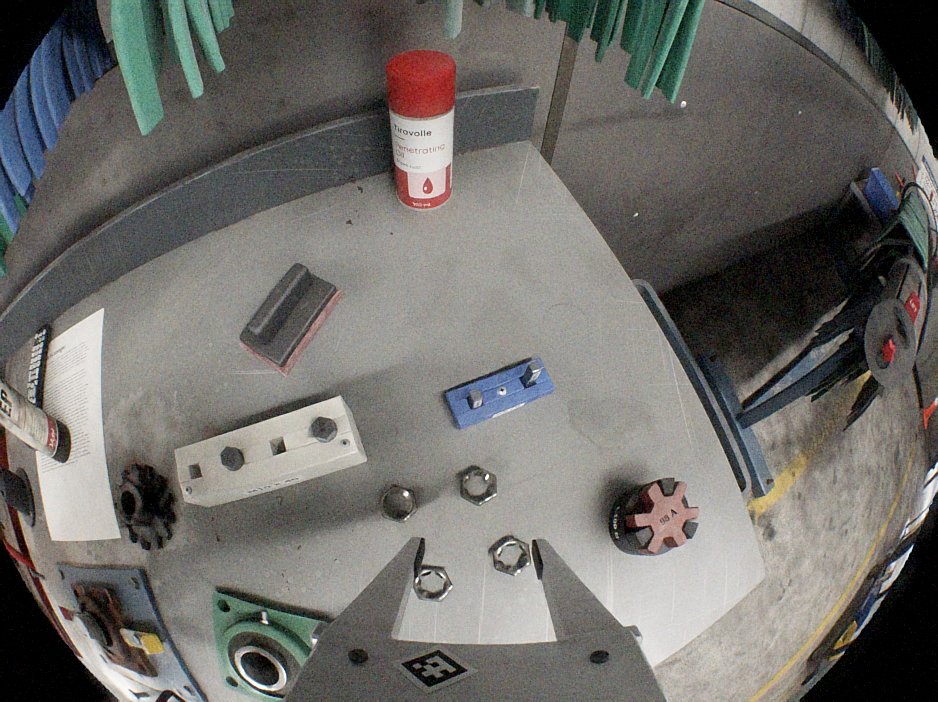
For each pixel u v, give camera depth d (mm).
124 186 351
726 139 745
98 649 150
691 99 600
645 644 262
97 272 385
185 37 86
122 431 329
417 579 291
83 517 268
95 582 222
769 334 1457
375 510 322
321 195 478
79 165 279
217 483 281
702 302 1510
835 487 1112
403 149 393
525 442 355
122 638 180
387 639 105
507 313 412
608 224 890
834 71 546
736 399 1247
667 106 604
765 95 629
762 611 904
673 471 342
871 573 717
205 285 415
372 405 365
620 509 306
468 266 436
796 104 680
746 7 387
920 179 897
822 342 597
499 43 419
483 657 98
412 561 190
